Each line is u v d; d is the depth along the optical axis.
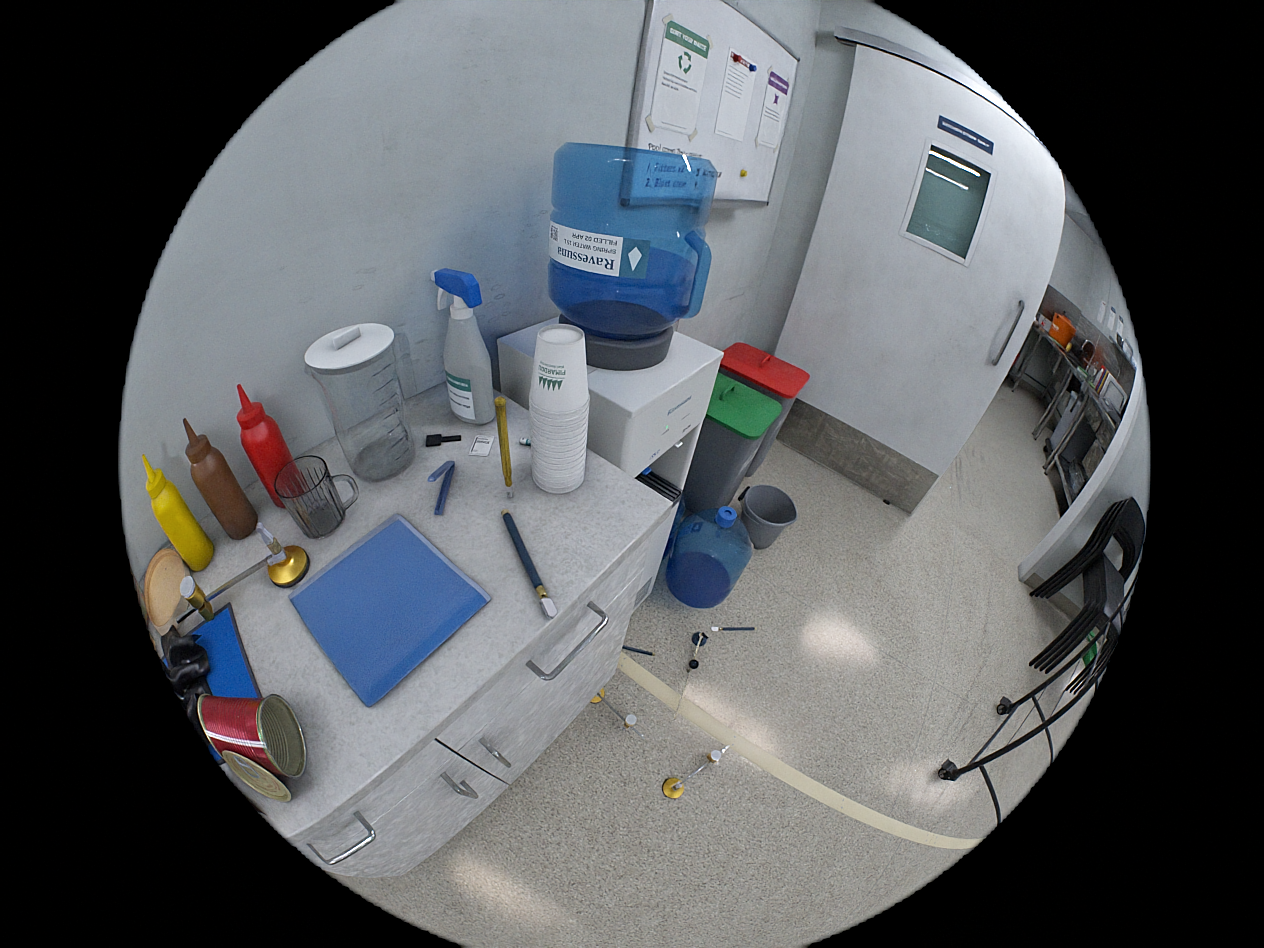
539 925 0.606
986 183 1.061
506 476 0.549
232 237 0.325
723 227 1.382
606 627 0.765
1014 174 0.904
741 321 2.020
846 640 1.411
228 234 0.316
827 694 1.244
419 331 0.681
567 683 0.754
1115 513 1.014
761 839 0.871
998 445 2.768
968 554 1.808
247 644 0.337
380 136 0.424
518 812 0.882
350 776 0.276
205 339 0.359
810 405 2.068
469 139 0.542
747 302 1.958
